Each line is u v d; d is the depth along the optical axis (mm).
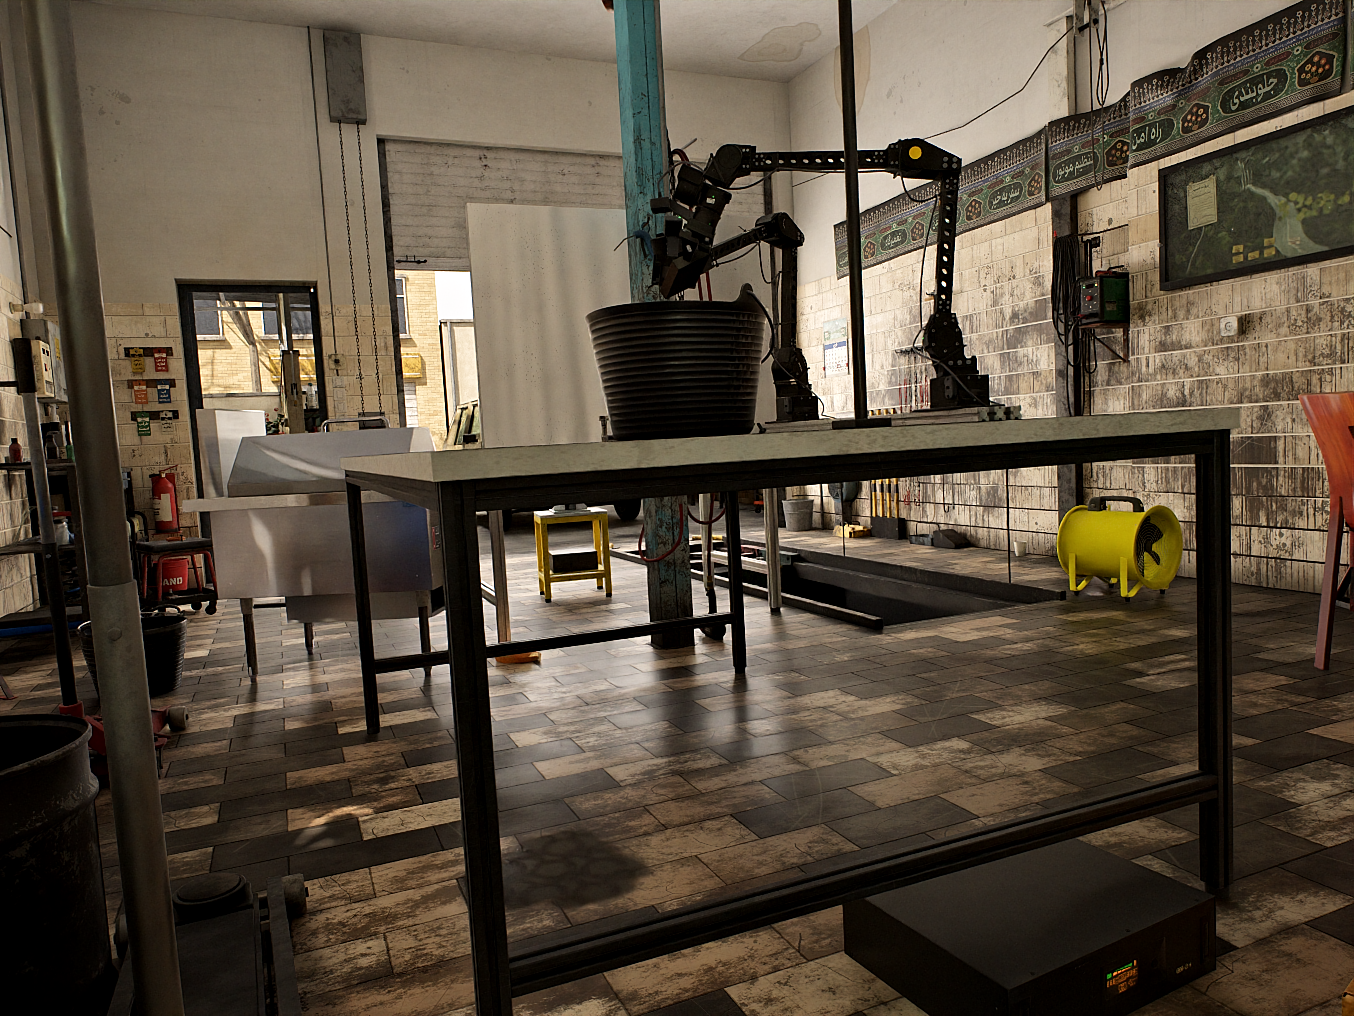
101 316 683
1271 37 4082
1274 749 2273
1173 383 4674
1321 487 4053
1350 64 3794
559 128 7247
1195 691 2780
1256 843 1788
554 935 1593
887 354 7003
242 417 3715
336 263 6653
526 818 2103
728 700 2957
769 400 4298
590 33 6836
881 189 6937
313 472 3503
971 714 2678
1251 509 4353
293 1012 1150
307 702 3217
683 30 6871
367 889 1800
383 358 6795
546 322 3864
